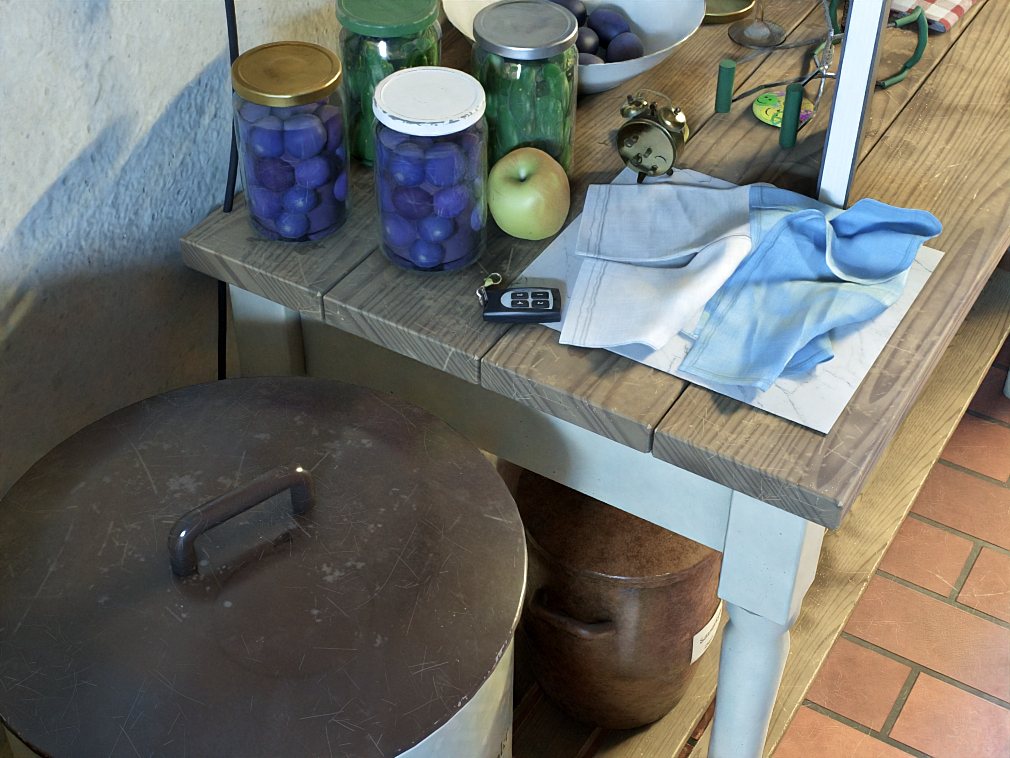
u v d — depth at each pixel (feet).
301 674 3.012
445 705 3.033
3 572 3.246
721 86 4.505
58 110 3.708
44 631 3.103
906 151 4.493
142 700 2.976
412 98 3.788
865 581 6.072
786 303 3.873
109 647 3.054
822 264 3.993
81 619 3.107
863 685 6.536
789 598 3.827
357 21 4.077
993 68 4.862
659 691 5.328
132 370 4.332
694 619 5.142
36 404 4.021
